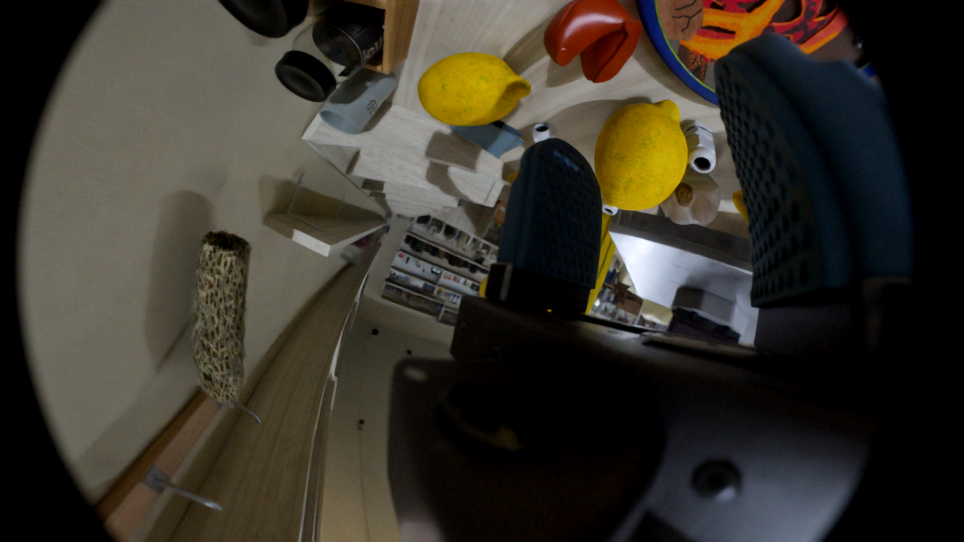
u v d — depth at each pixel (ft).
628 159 0.279
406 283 12.437
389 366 9.096
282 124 0.433
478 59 0.292
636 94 0.233
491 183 1.964
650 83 0.177
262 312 0.819
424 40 0.318
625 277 5.914
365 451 3.699
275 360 1.029
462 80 0.323
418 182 1.727
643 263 1.063
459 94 0.352
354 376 6.994
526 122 0.609
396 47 0.298
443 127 0.877
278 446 0.431
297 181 0.835
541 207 0.176
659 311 4.678
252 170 0.403
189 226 0.169
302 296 1.688
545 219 0.175
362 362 8.228
